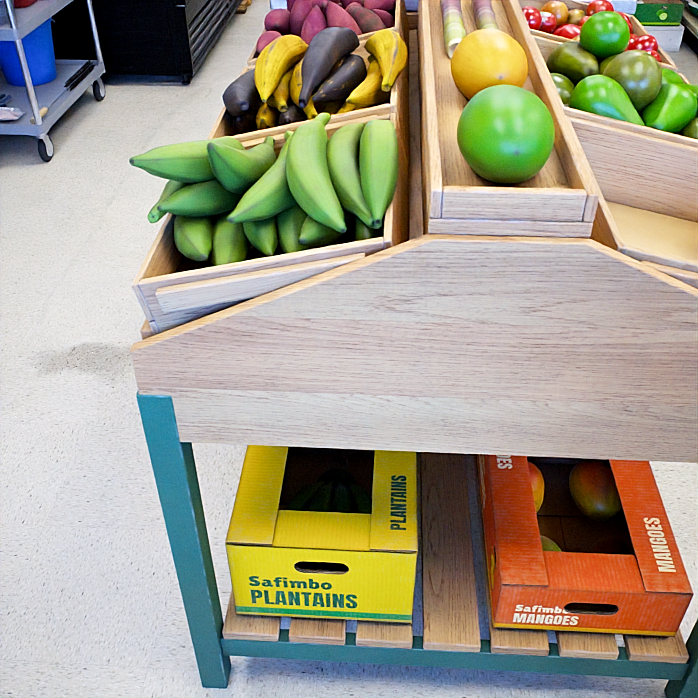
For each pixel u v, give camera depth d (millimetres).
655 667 1251
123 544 1604
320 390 923
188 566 1146
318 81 1234
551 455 965
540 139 785
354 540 1171
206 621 1231
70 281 2400
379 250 841
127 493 1714
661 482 1734
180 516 1077
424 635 1261
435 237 793
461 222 787
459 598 1315
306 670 1383
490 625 1275
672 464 1777
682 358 862
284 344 884
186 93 3708
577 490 1428
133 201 2823
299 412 947
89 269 2455
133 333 2184
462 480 1527
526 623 1242
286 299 846
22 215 2741
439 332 860
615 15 1316
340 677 1373
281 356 895
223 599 1500
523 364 880
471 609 1298
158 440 988
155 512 1671
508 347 867
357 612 1252
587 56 1329
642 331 843
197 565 1144
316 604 1245
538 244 785
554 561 1224
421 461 1568
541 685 1359
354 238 943
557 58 1373
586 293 818
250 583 1222
